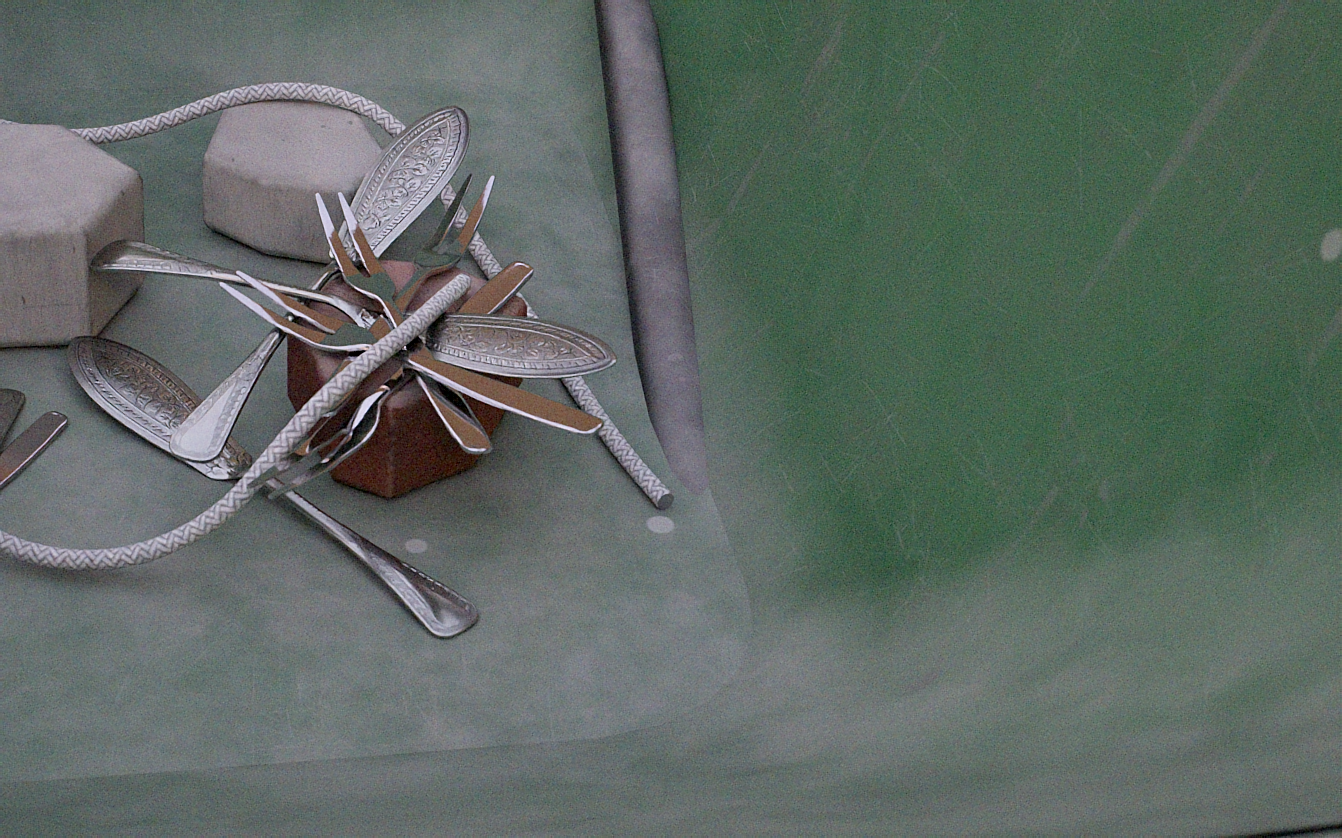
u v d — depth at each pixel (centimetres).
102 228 83.6
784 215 86.1
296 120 92.1
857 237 81.2
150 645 73.4
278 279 89.9
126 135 91.8
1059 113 72.6
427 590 76.0
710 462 82.8
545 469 82.2
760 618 76.7
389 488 79.3
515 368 77.7
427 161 86.6
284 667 73.2
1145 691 57.0
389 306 80.2
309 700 72.2
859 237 81.1
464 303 81.6
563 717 72.6
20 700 71.0
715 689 74.1
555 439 83.5
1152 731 53.6
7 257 82.4
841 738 66.6
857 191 82.0
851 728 67.5
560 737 71.9
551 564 78.2
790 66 88.8
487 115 100.9
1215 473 61.9
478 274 91.3
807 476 79.2
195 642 73.7
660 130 95.0
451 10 104.2
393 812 61.3
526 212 95.1
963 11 79.0
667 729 72.1
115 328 86.5
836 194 83.2
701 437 83.7
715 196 91.3
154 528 77.9
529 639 75.2
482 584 77.1
